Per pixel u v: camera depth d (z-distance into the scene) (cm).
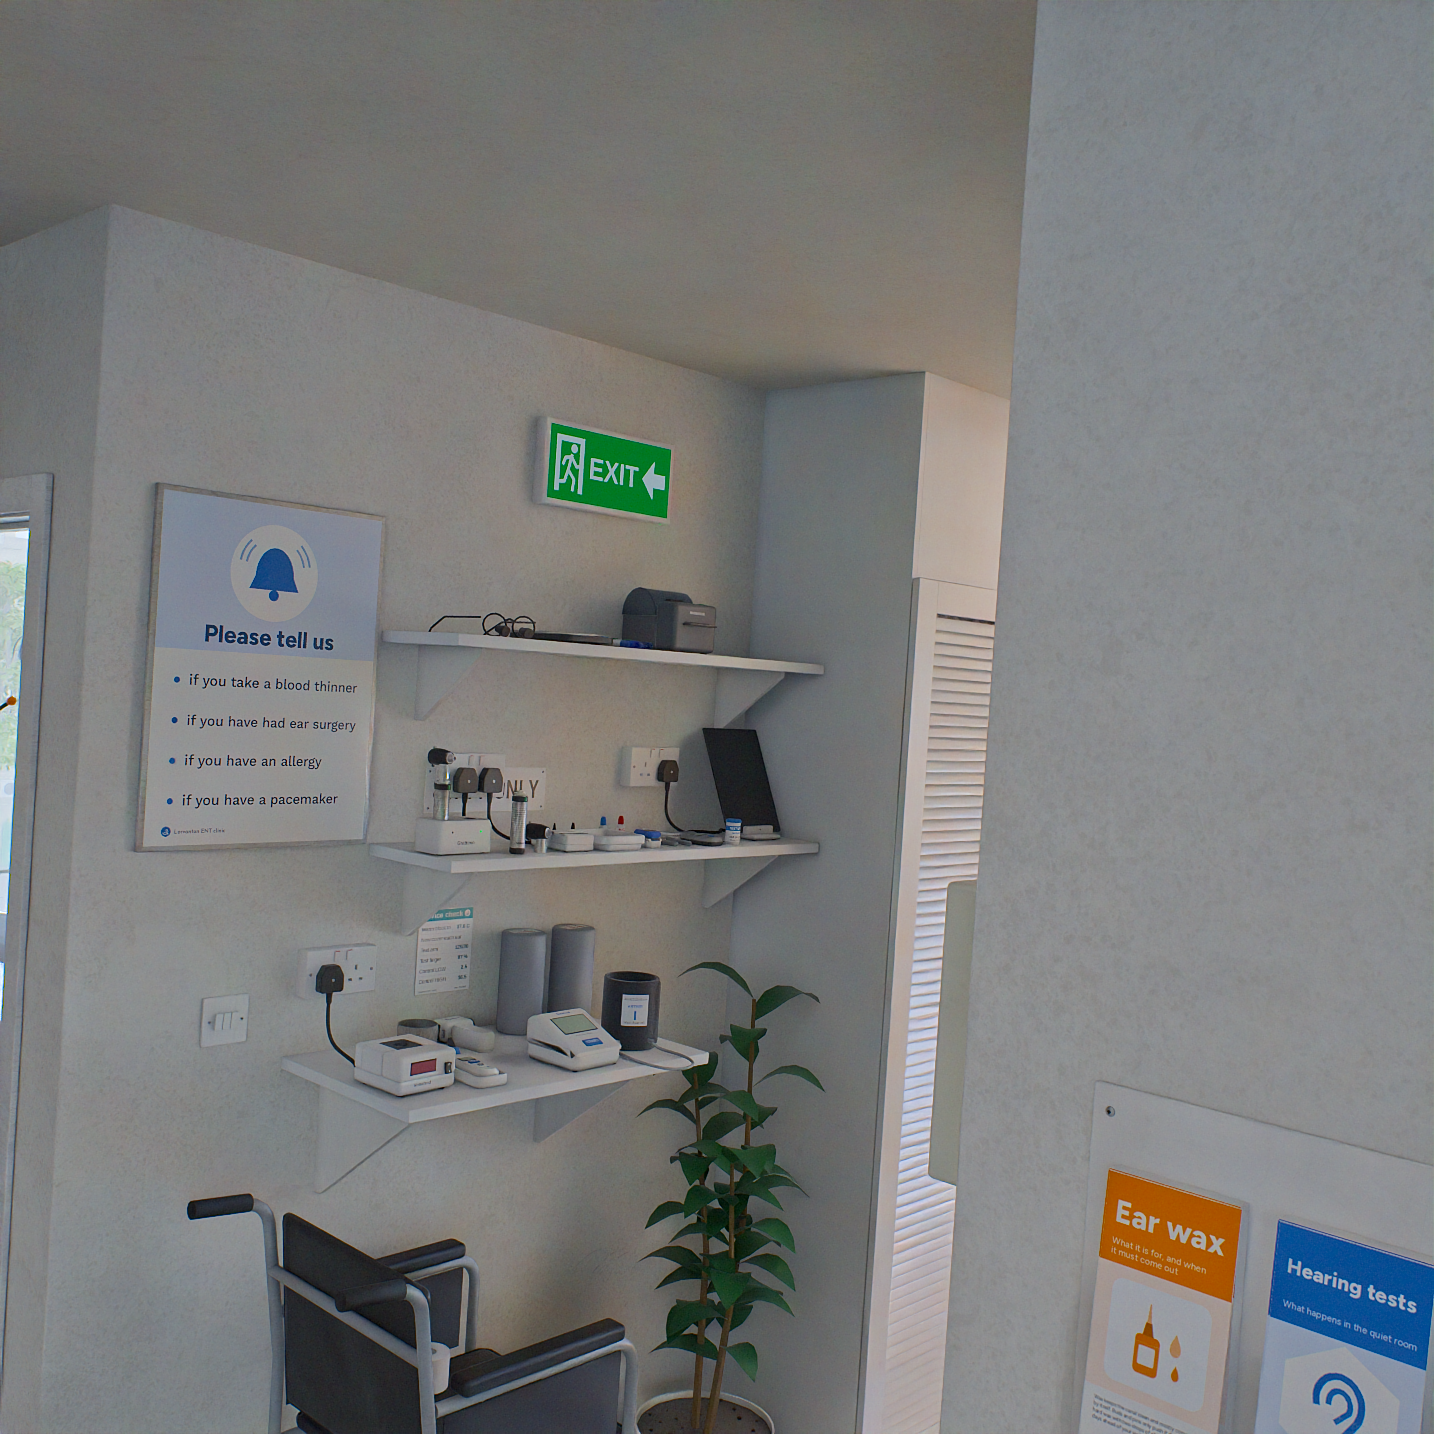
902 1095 322.6
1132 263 110.9
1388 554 97.4
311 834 266.0
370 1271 234.7
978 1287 117.2
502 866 266.6
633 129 188.8
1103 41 113.2
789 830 338.8
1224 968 104.2
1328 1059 99.0
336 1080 252.8
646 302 274.4
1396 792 96.5
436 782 267.5
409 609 279.8
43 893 243.5
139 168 216.8
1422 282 96.5
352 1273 238.2
